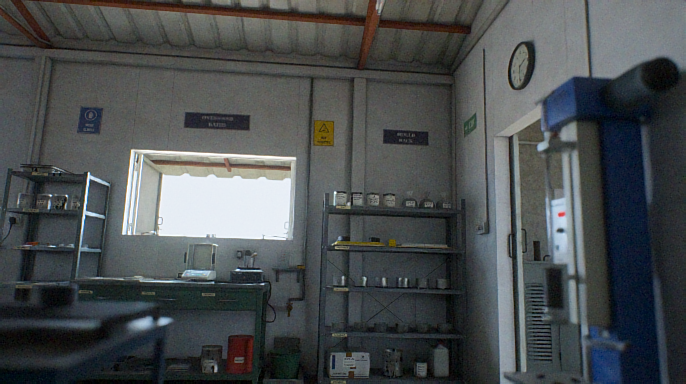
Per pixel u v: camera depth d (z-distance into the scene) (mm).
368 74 4449
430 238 4328
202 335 3999
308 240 4217
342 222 4273
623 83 1682
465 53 4151
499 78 3445
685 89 1731
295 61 4453
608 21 2200
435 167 4445
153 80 4321
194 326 4005
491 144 3542
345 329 3715
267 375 3667
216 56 4386
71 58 4206
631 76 1652
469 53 4129
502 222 3399
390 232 4301
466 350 3672
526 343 3540
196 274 3661
